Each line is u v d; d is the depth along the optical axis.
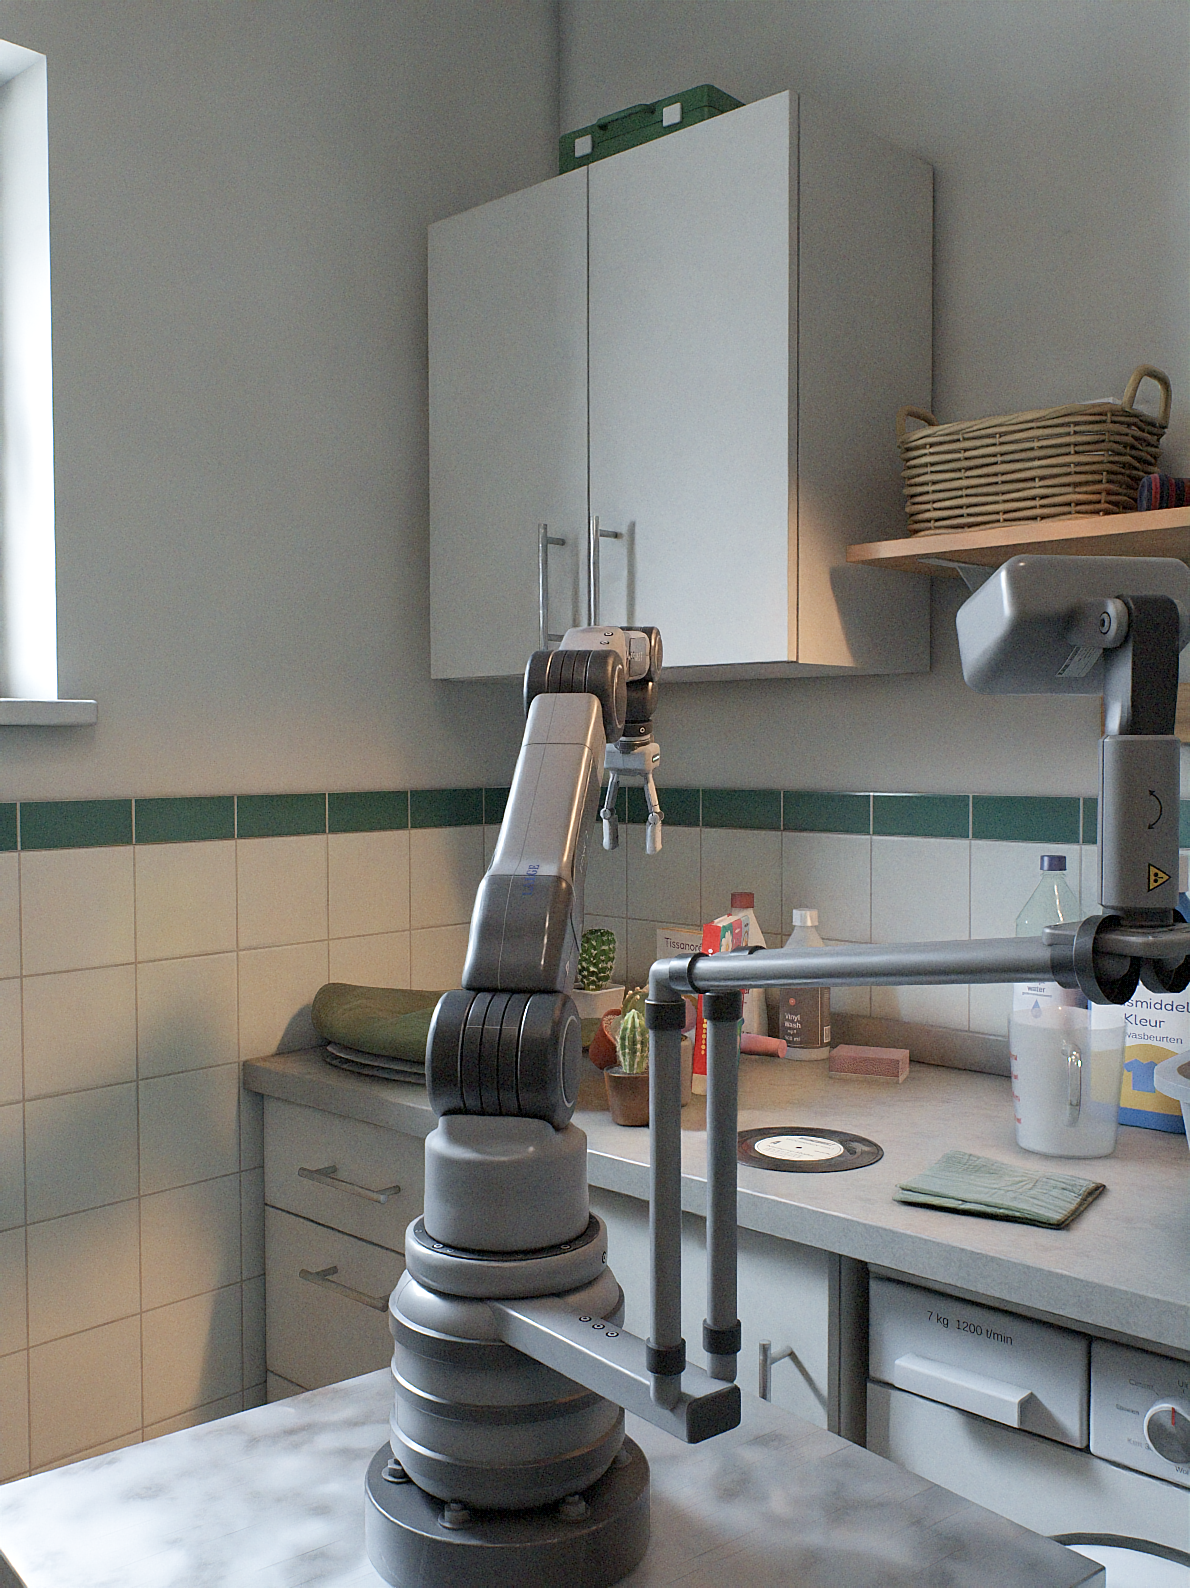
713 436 1.770
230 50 1.930
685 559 1.806
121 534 1.833
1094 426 1.561
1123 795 0.614
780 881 2.115
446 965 2.235
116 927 1.833
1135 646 0.610
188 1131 1.915
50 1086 1.774
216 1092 1.944
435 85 2.188
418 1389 0.990
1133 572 0.650
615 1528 0.981
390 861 2.150
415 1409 0.994
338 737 2.086
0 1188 1.732
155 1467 1.143
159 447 1.869
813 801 2.071
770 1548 1.025
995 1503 1.290
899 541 1.680
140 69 1.837
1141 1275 1.165
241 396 1.955
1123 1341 1.204
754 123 1.715
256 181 1.964
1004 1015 1.880
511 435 2.009
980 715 1.899
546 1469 0.969
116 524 1.828
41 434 1.783
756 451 1.727
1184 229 1.702
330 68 2.048
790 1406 1.402
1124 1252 1.218
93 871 1.808
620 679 1.248
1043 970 0.629
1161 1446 1.161
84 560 1.798
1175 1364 1.175
